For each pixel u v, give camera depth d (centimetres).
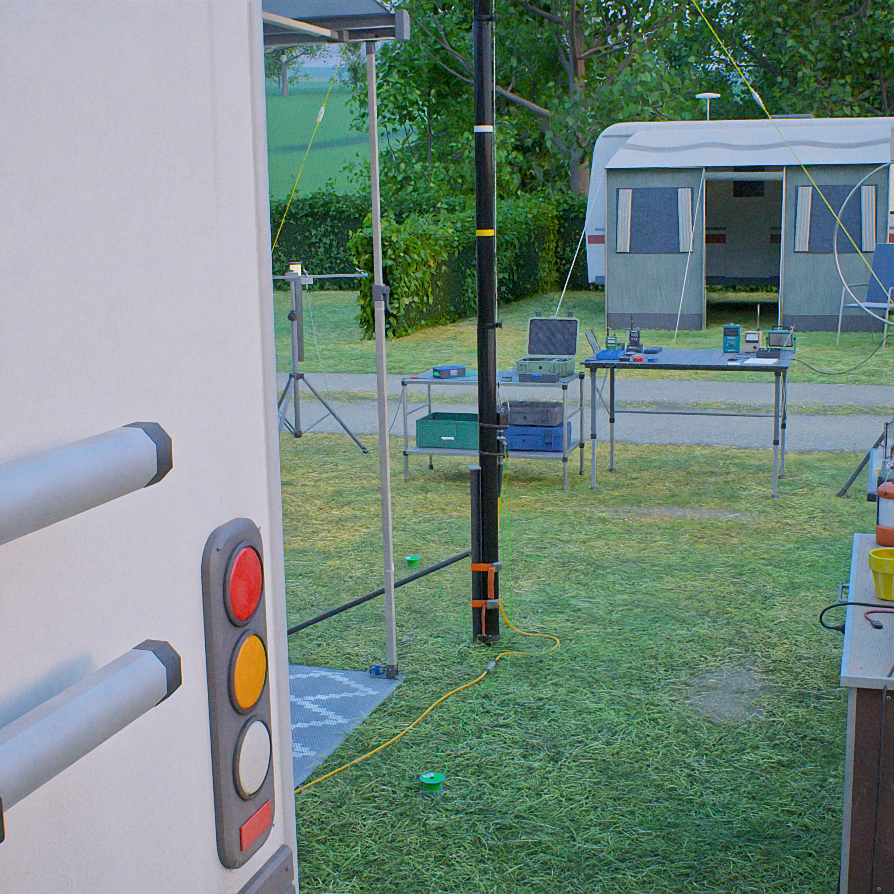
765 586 567.9
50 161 136.9
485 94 462.3
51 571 139.8
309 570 602.3
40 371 136.7
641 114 2063.3
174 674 140.9
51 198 137.3
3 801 113.4
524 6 2311.7
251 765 180.4
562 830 349.4
